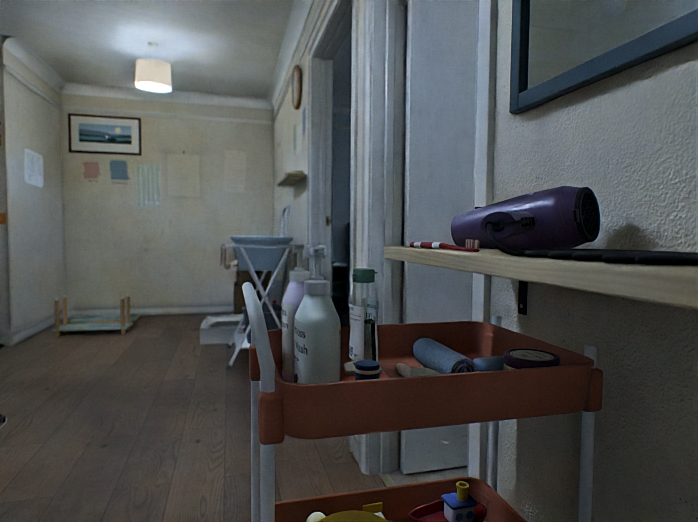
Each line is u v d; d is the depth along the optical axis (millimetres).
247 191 5407
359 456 1856
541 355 645
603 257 367
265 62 4181
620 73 634
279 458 1928
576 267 373
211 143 5281
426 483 874
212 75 4541
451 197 1783
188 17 3319
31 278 4164
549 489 778
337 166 5654
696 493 533
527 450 836
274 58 4083
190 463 1880
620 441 637
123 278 5128
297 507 813
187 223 5262
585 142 697
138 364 3275
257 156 5414
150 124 5113
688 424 542
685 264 336
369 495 846
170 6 3160
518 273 448
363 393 520
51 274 4635
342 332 817
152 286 5206
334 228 5685
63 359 3385
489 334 850
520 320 854
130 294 5154
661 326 576
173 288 5262
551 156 770
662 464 575
